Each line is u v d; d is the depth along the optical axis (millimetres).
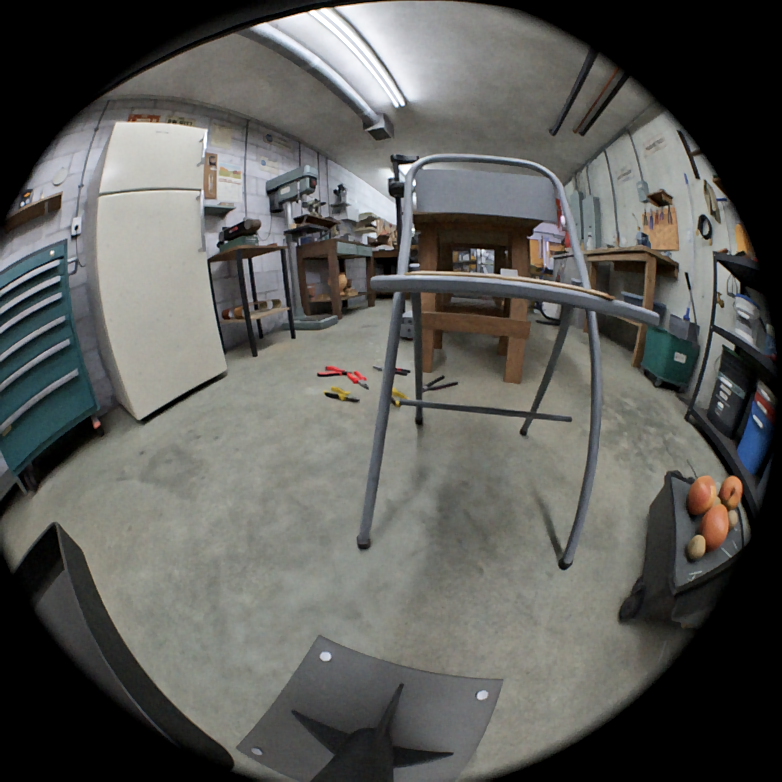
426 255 1036
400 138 1989
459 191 453
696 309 529
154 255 704
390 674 190
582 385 946
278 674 180
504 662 175
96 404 646
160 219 659
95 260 462
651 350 873
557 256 2553
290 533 442
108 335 594
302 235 1927
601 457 524
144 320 746
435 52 487
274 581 341
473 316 1004
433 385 1032
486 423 758
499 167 2438
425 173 447
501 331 981
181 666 129
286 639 242
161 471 575
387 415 429
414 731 90
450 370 1171
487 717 87
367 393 998
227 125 1050
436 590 323
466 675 173
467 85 836
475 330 1027
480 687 144
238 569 351
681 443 429
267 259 2095
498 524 426
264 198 1814
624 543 274
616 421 658
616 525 323
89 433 723
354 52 506
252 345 1532
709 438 349
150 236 649
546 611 232
